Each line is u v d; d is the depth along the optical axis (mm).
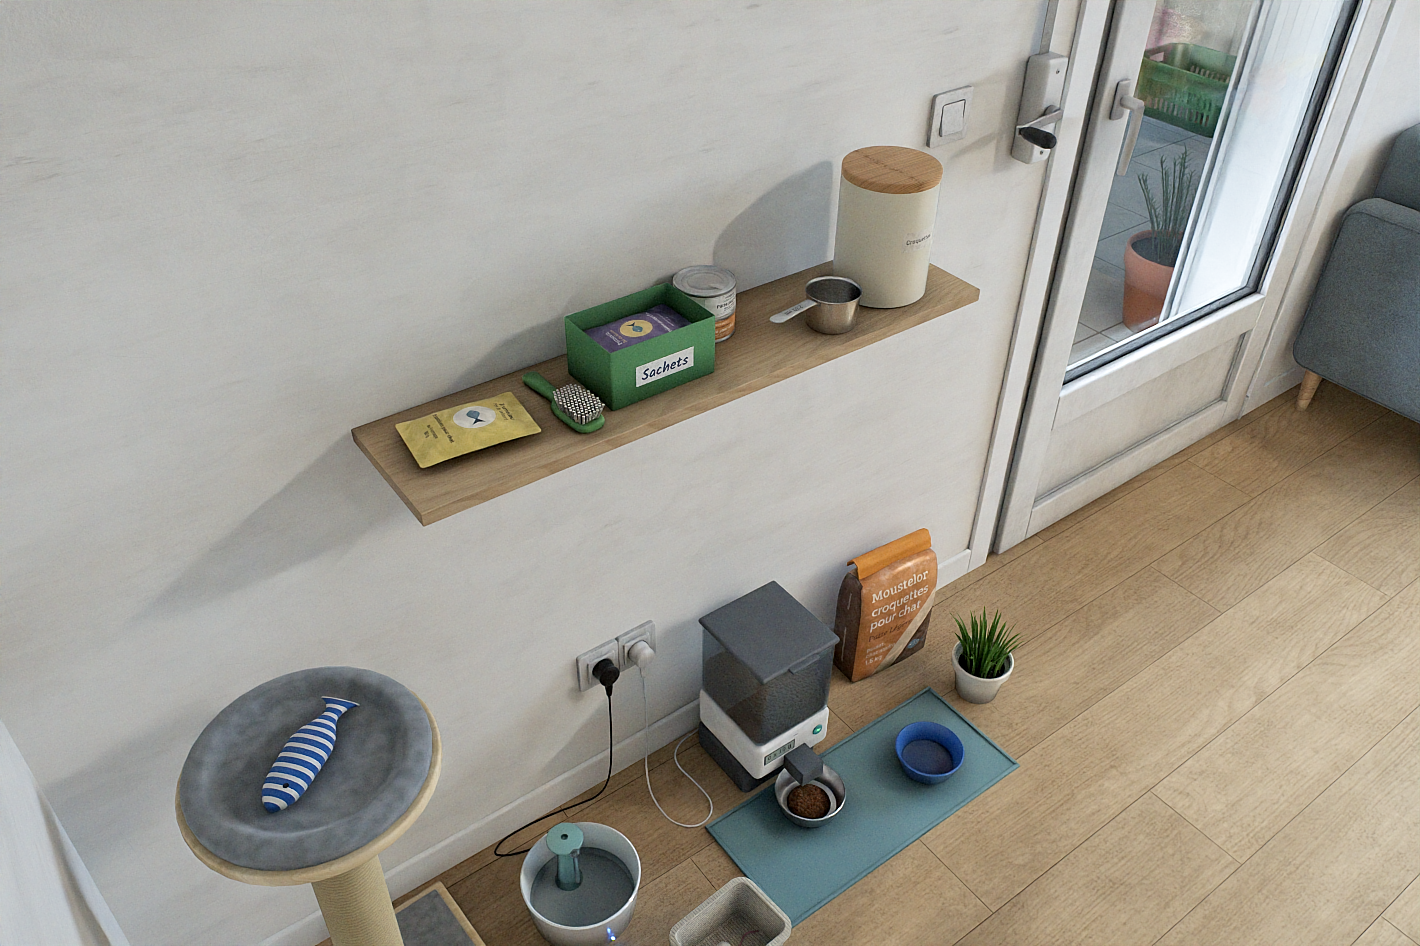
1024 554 2583
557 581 1734
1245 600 2472
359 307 1292
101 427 1182
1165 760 2125
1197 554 2591
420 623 1604
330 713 1337
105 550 1256
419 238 1294
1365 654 2348
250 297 1208
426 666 1656
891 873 1928
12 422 1125
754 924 1839
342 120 1171
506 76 1257
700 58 1401
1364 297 2751
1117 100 1934
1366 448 2929
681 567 1905
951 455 2251
